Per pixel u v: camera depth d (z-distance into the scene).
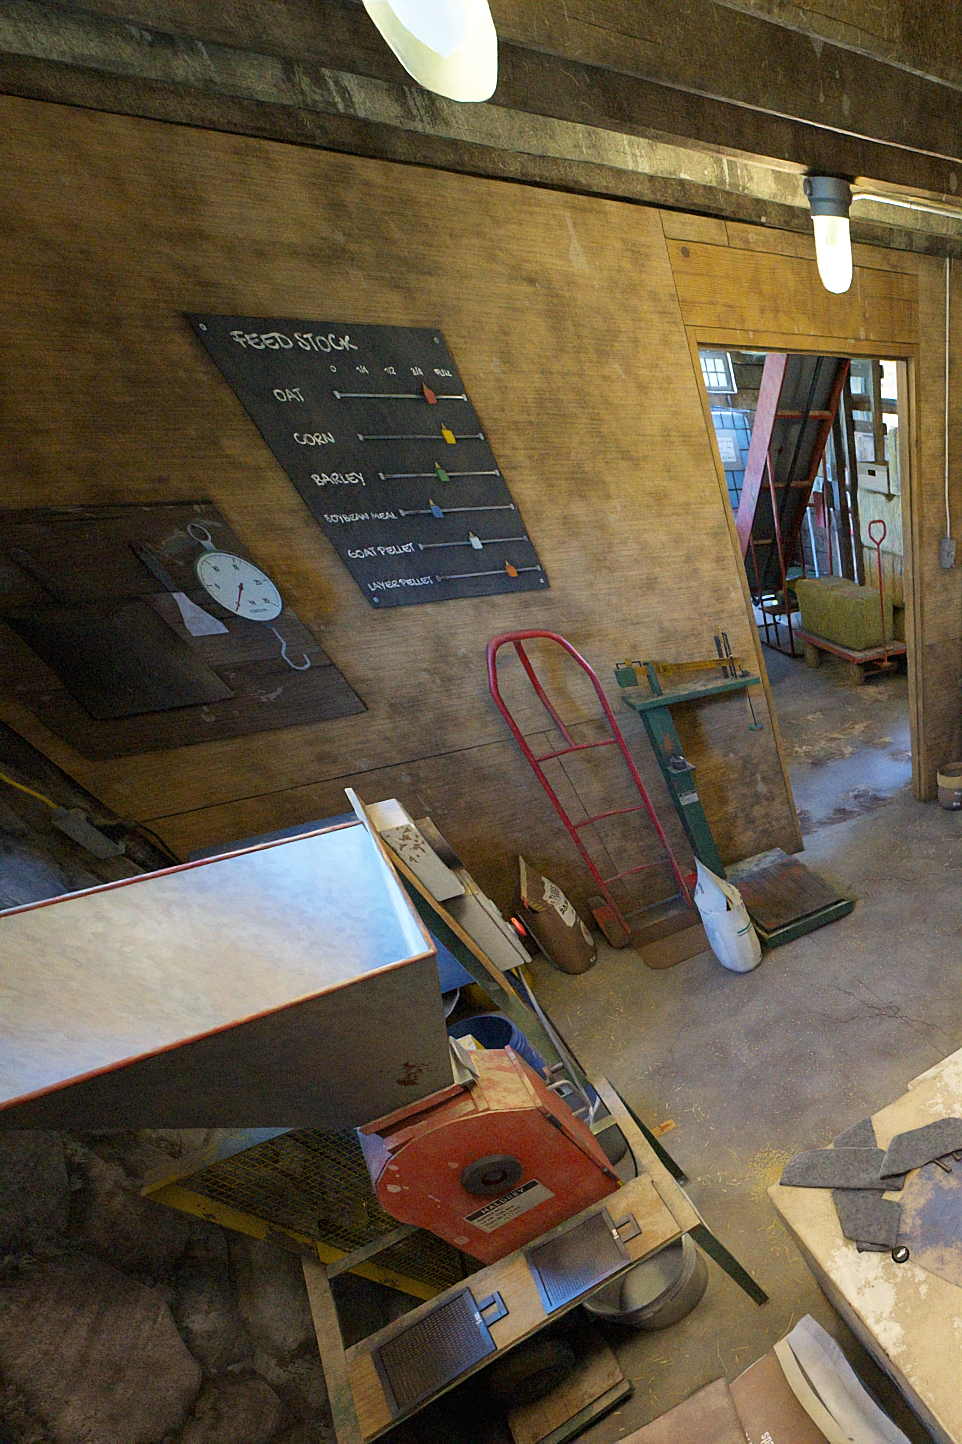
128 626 1.460
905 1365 0.851
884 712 4.744
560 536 1.924
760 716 2.718
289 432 1.480
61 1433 0.693
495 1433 1.424
